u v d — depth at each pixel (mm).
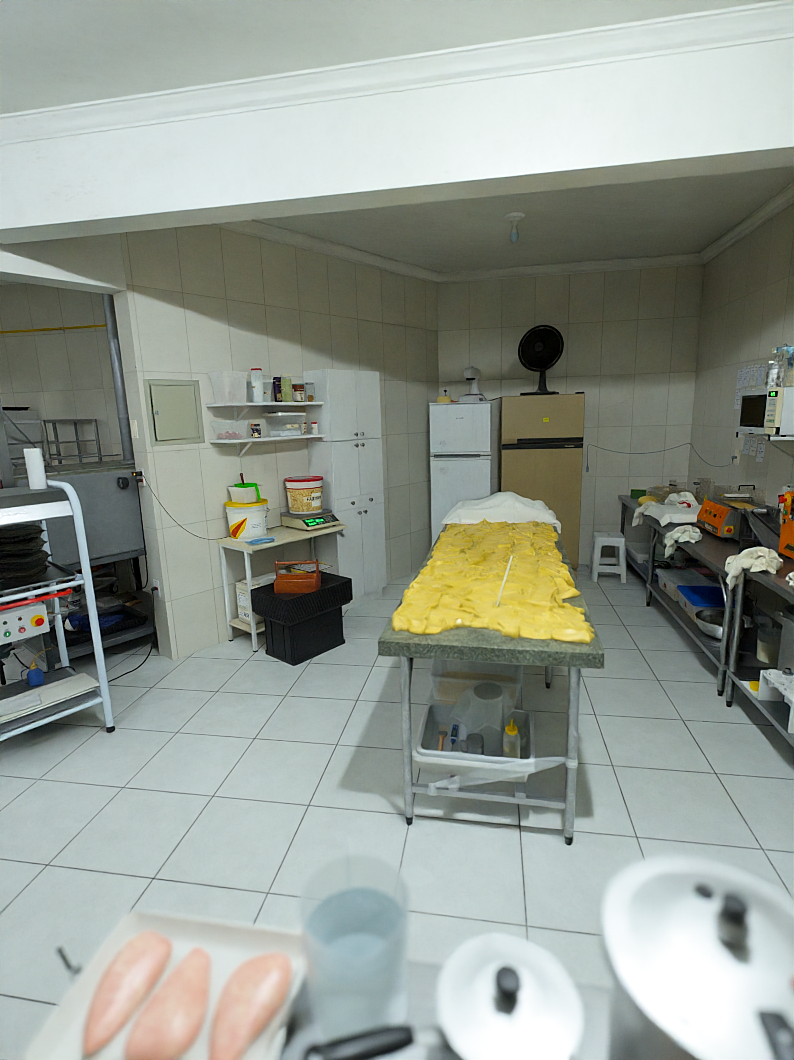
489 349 5645
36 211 2611
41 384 5241
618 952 569
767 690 2683
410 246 4613
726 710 3018
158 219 2599
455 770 2213
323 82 2252
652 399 5482
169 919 844
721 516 3659
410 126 2265
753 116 2062
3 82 2241
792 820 2211
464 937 1763
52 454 5185
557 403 4955
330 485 4446
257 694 3356
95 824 2311
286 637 3734
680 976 538
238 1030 687
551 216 4002
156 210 2514
